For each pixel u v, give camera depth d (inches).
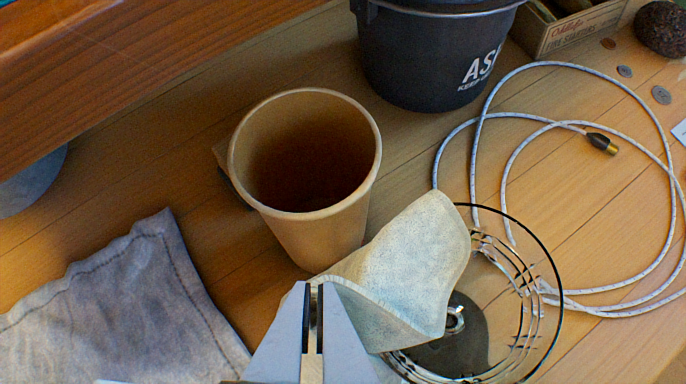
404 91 17.28
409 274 10.27
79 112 4.45
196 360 13.24
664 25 19.59
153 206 15.88
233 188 15.93
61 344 13.05
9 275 14.25
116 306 13.83
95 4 3.82
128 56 4.40
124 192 16.09
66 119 4.39
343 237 12.49
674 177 16.95
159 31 4.45
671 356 13.97
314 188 15.45
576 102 18.82
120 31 4.14
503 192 16.53
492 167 17.17
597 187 16.94
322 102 12.17
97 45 4.07
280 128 12.62
